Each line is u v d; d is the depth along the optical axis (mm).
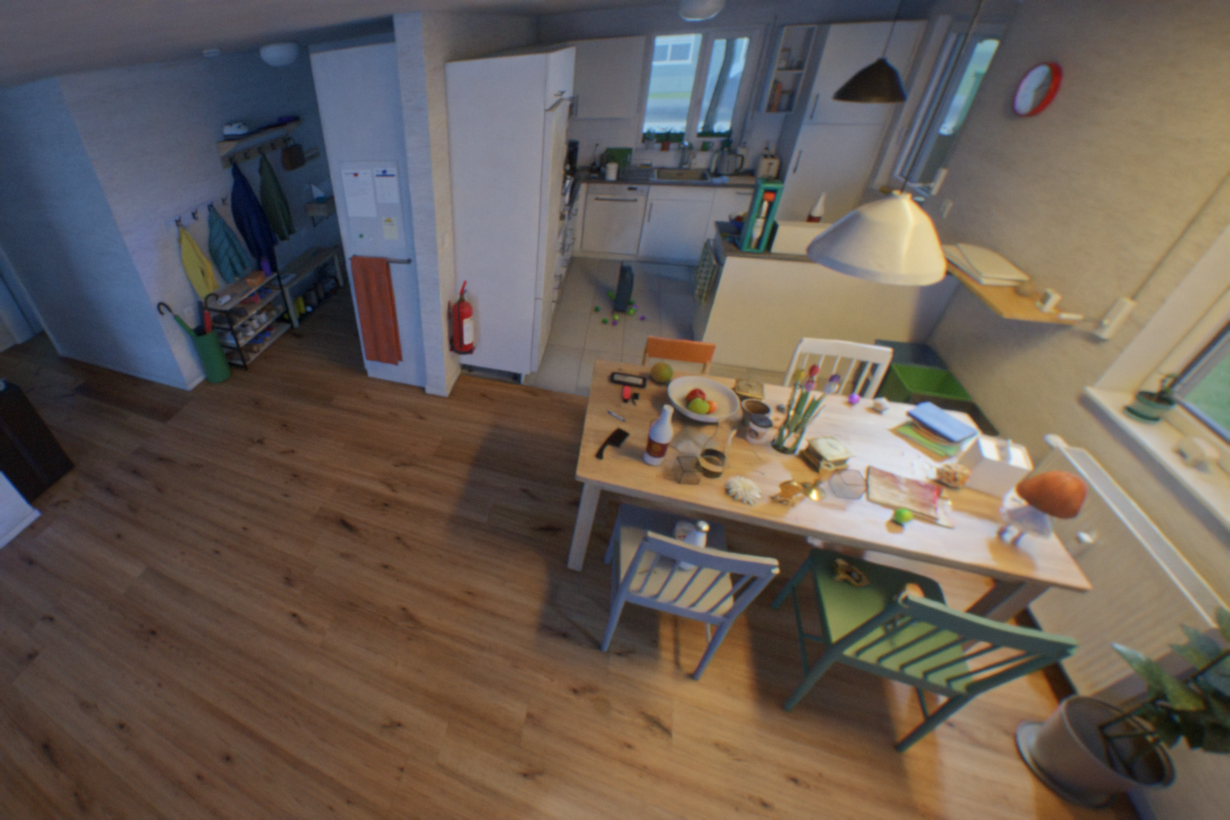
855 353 2101
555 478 2743
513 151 2622
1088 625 1435
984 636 1095
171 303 3644
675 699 1746
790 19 3750
